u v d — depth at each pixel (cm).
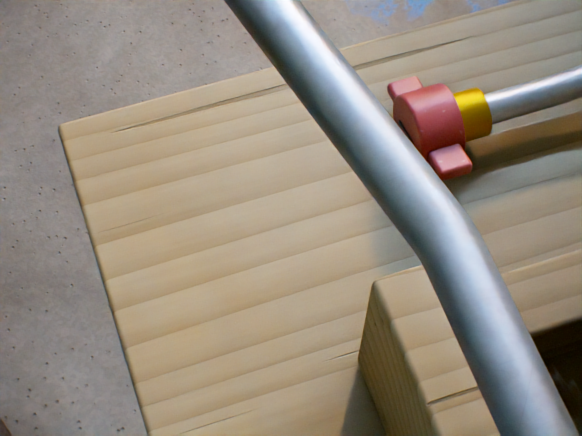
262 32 27.7
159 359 35.1
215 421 34.2
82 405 92.7
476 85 40.5
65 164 104.1
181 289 36.3
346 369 35.0
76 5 113.4
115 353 95.0
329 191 38.2
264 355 35.2
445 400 28.3
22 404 92.6
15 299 97.3
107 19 112.5
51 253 99.5
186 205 37.8
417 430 29.7
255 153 38.9
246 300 36.2
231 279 36.5
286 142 39.2
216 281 36.5
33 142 105.2
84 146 38.9
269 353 35.3
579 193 38.3
